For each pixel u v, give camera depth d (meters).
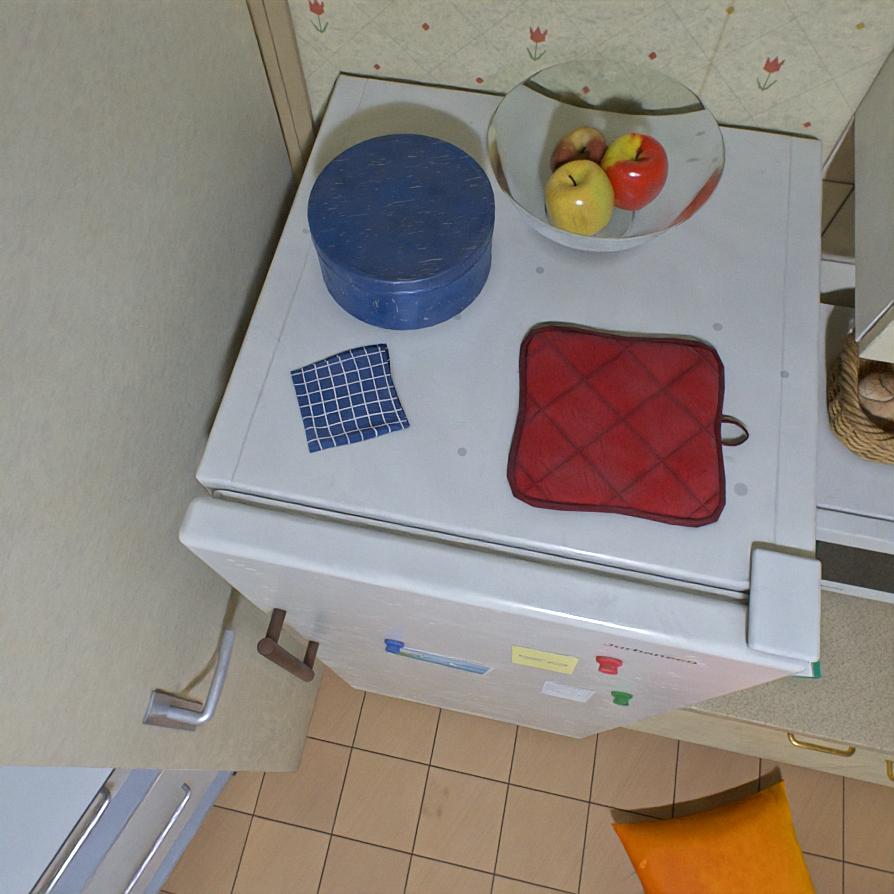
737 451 0.755
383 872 1.867
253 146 0.979
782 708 1.151
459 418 0.777
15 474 0.630
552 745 1.972
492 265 0.851
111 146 0.678
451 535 0.745
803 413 0.770
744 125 0.943
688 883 1.714
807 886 1.714
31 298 0.610
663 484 0.733
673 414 0.763
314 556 0.728
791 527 0.723
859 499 0.998
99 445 0.749
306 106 1.049
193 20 0.777
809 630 0.674
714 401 0.768
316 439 0.766
